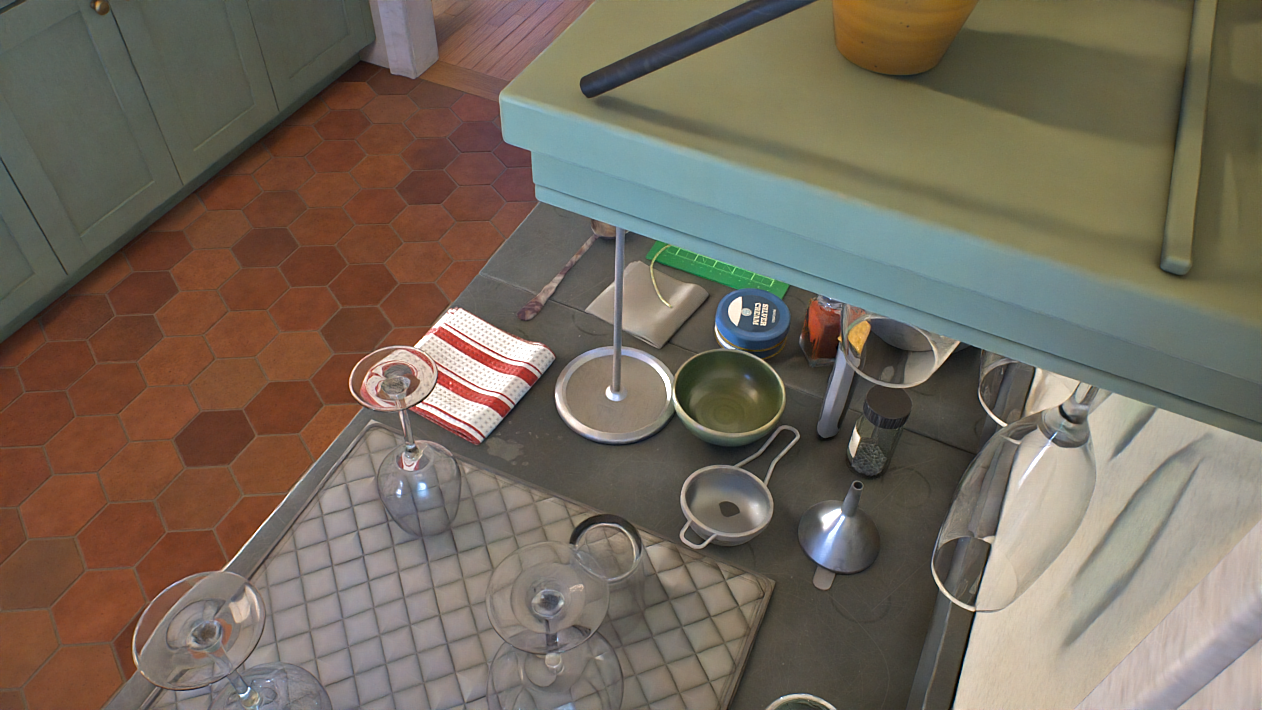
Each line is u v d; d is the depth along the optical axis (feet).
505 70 10.272
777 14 0.889
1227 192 0.992
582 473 3.171
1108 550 1.539
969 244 0.936
